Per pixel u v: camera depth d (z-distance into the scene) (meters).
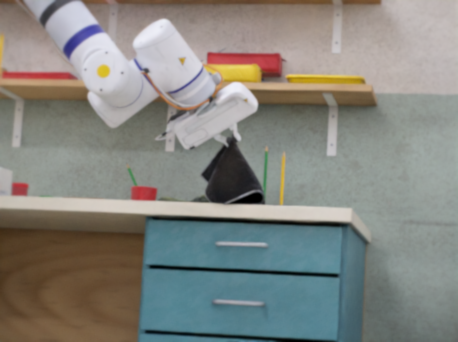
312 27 3.348
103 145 3.415
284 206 2.680
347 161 3.274
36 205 2.793
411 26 3.294
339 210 2.655
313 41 3.341
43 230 3.379
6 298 3.371
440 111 3.245
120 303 3.305
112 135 3.415
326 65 3.324
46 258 3.365
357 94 3.137
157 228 2.769
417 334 3.171
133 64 2.639
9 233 3.397
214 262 2.732
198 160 3.355
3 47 3.519
